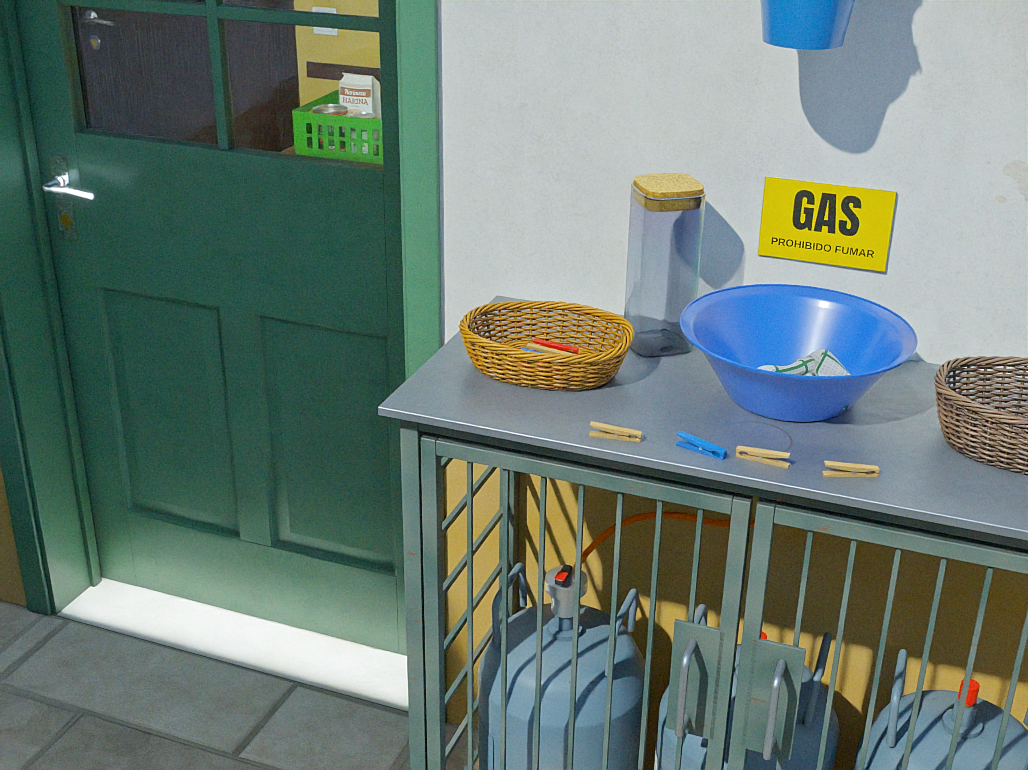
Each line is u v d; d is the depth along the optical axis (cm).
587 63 202.8
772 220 201.4
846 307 196.8
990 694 222.8
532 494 240.2
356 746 264.5
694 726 192.0
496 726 218.5
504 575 194.3
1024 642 167.6
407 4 207.8
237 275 263.8
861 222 196.5
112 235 271.4
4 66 257.9
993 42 180.4
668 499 177.5
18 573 302.6
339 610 291.9
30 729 267.7
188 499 295.2
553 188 213.5
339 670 286.6
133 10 247.9
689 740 206.1
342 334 261.6
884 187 193.8
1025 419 165.3
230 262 263.1
